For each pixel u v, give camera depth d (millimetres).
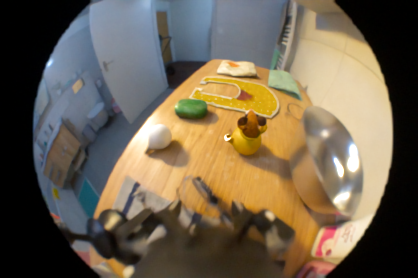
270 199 165
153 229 77
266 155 221
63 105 496
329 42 154
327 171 169
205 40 2594
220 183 187
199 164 209
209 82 401
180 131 257
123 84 1091
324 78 269
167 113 295
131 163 201
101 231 56
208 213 155
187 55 3152
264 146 234
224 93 356
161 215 89
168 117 285
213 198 132
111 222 94
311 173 96
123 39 716
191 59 3240
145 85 1494
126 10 404
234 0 571
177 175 194
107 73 779
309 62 374
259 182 186
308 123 192
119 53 793
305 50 389
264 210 93
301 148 123
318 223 108
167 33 2355
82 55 538
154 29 1069
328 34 132
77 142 759
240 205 119
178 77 2405
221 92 359
